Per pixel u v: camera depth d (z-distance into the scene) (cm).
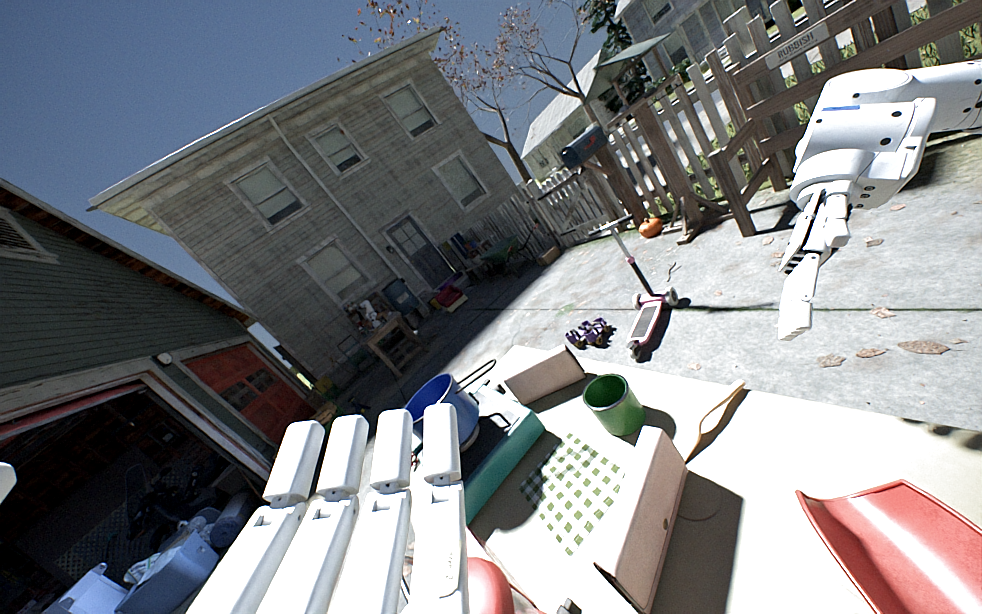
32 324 219.3
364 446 11.8
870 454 29.6
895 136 28.6
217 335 479.0
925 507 23.1
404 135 760.3
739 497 34.1
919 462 26.8
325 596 7.5
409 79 760.5
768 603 26.3
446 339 451.8
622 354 173.3
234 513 339.1
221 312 562.4
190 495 441.1
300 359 666.1
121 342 288.5
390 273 747.8
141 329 329.8
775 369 110.3
